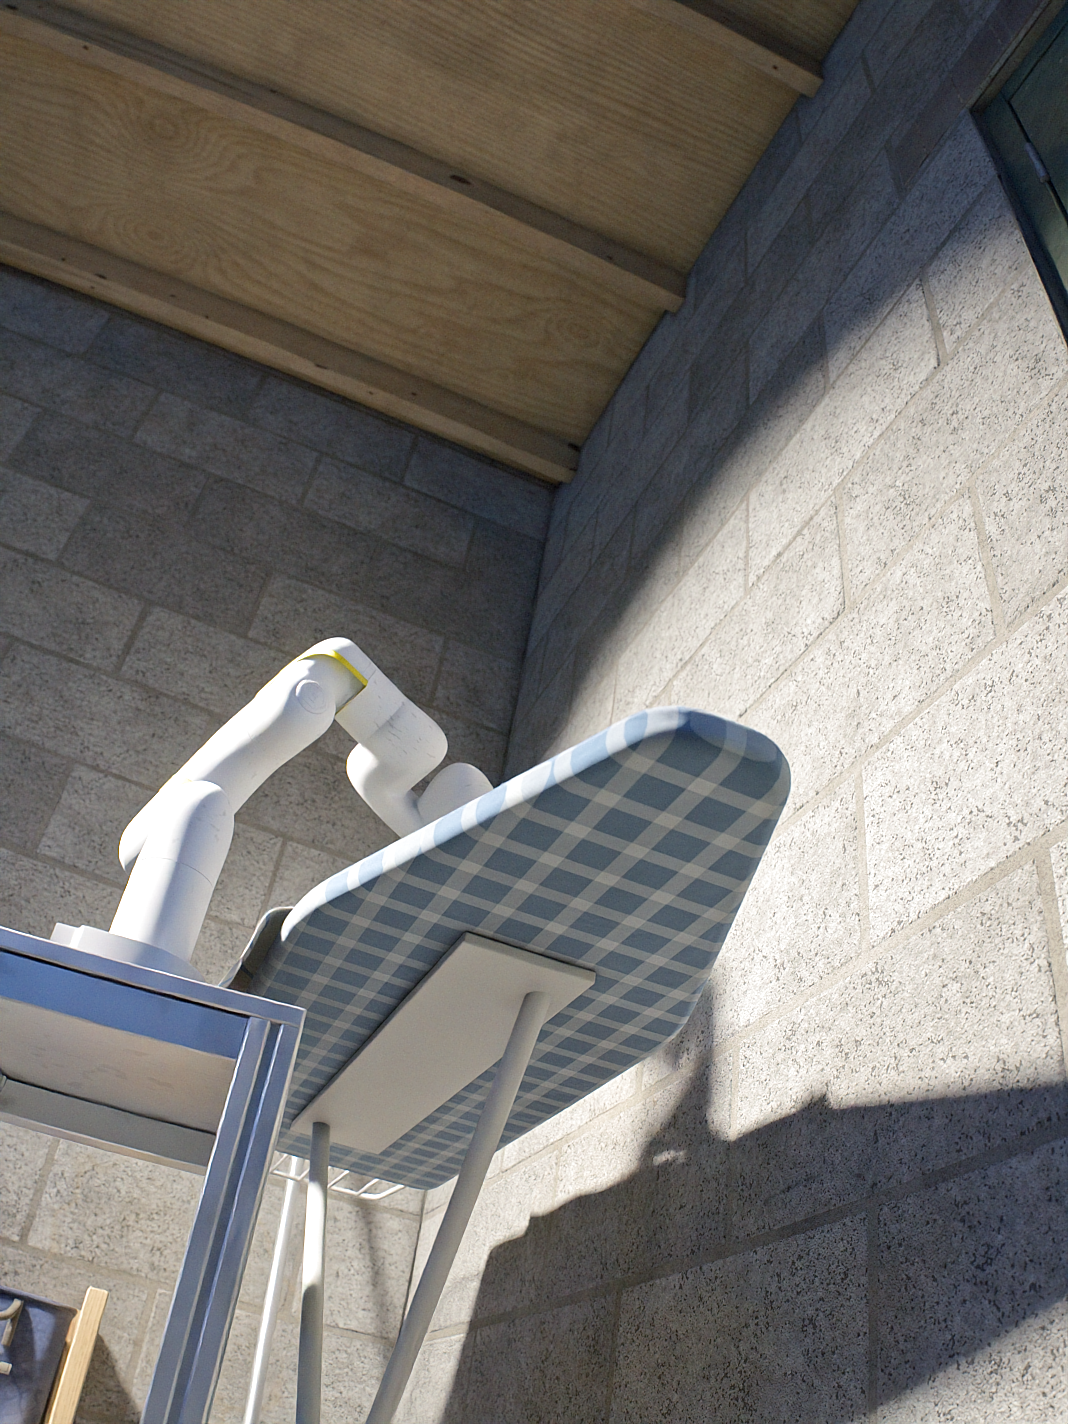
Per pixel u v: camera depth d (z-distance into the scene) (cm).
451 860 84.1
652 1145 125.2
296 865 224.2
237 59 237.3
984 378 117.3
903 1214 82.2
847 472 142.6
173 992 81.8
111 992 80.6
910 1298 77.5
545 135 245.1
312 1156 127.6
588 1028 104.4
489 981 96.4
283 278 281.7
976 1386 67.8
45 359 271.8
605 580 236.4
